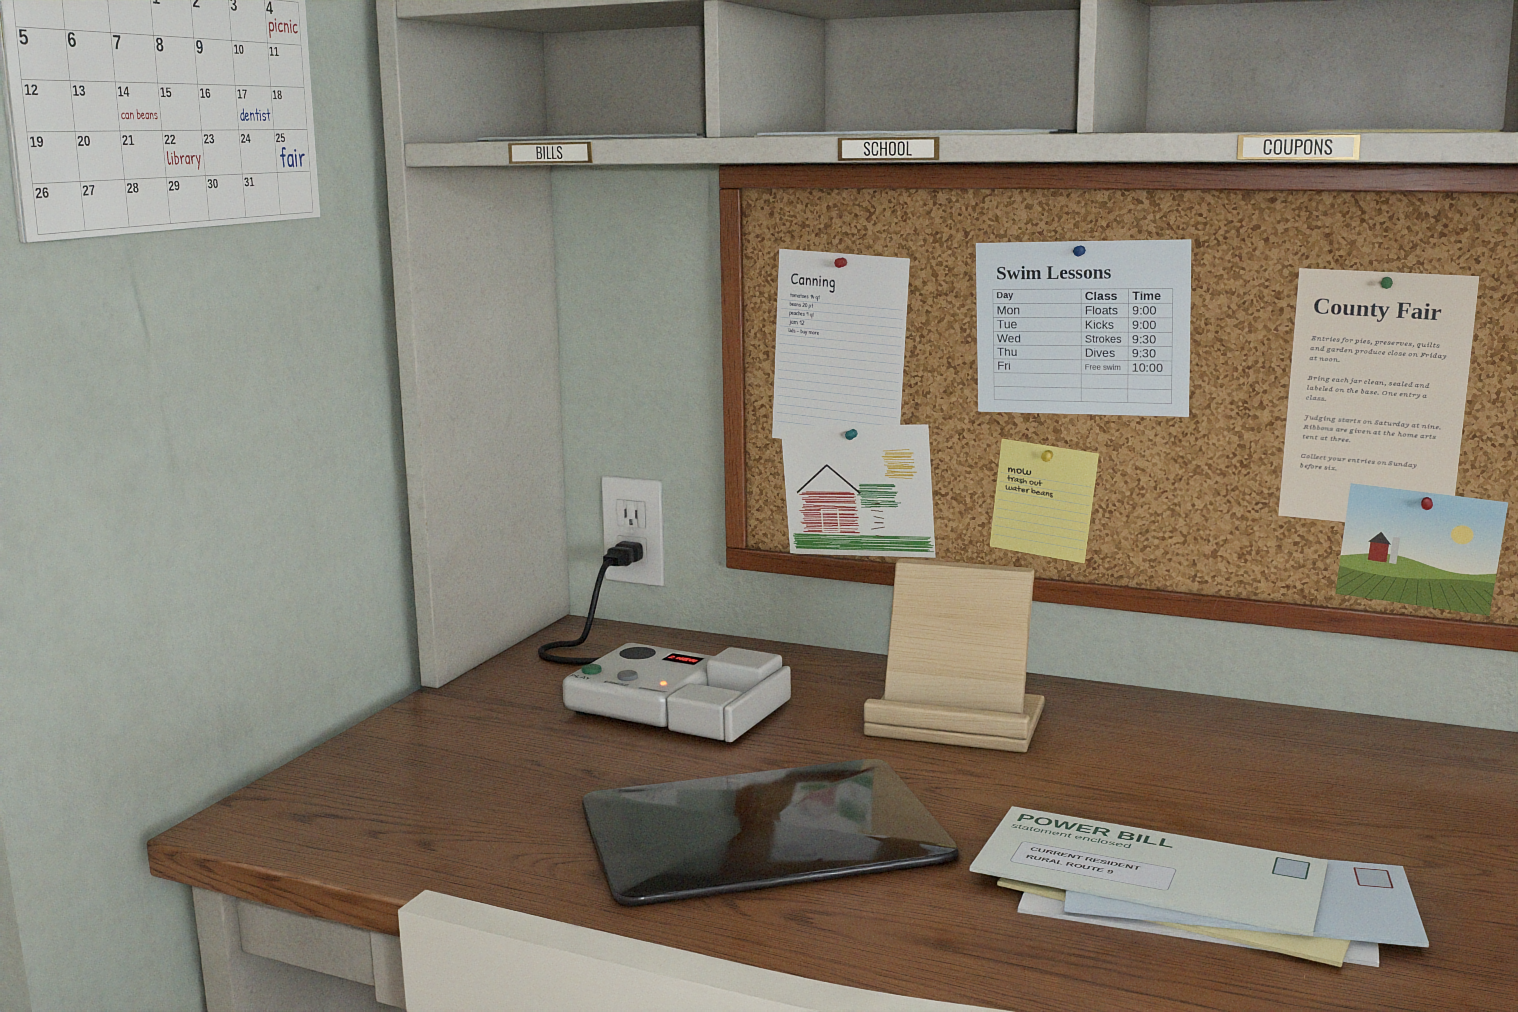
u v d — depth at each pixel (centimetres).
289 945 113.7
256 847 108.5
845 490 144.9
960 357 137.6
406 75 128.0
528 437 151.3
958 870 104.0
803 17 131.1
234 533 119.3
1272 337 126.3
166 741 114.1
